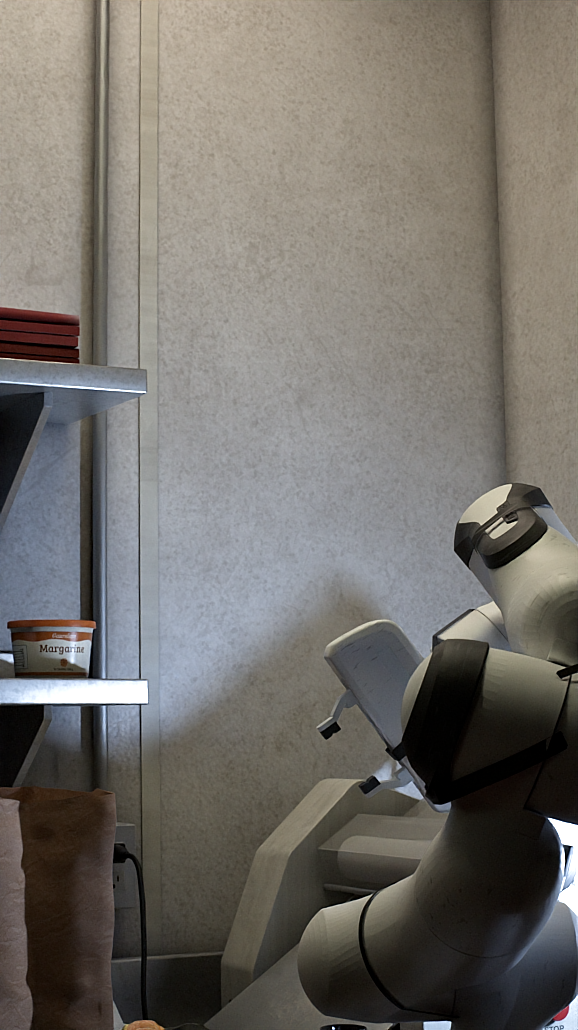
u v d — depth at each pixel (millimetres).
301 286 2824
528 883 1362
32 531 2588
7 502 2478
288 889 2478
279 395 2788
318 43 2882
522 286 2940
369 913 1572
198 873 2651
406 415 2887
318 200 2853
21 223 2625
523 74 2954
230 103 2799
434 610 2875
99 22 2687
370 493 2843
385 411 2870
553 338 2862
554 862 1375
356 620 2810
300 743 2746
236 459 2744
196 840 2654
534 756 1343
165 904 2622
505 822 1374
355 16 2919
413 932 1485
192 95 2771
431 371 2916
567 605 1414
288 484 2780
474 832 1377
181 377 2716
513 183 2971
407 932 1499
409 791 2823
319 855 2505
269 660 2736
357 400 2849
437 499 2897
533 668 1373
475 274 2973
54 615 2590
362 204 2889
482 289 2976
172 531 2686
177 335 2720
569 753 1342
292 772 2736
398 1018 1594
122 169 2705
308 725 2755
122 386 2372
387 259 2899
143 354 2689
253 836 2696
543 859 1370
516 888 1360
